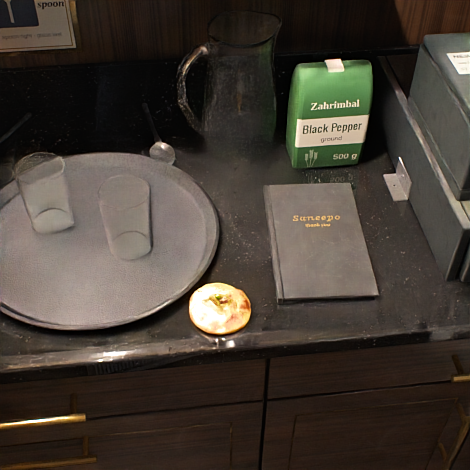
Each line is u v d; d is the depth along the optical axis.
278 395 1.014
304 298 0.925
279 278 0.947
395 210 1.059
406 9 1.190
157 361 0.879
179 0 1.129
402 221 1.043
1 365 0.861
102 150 1.152
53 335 0.893
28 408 0.958
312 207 1.045
